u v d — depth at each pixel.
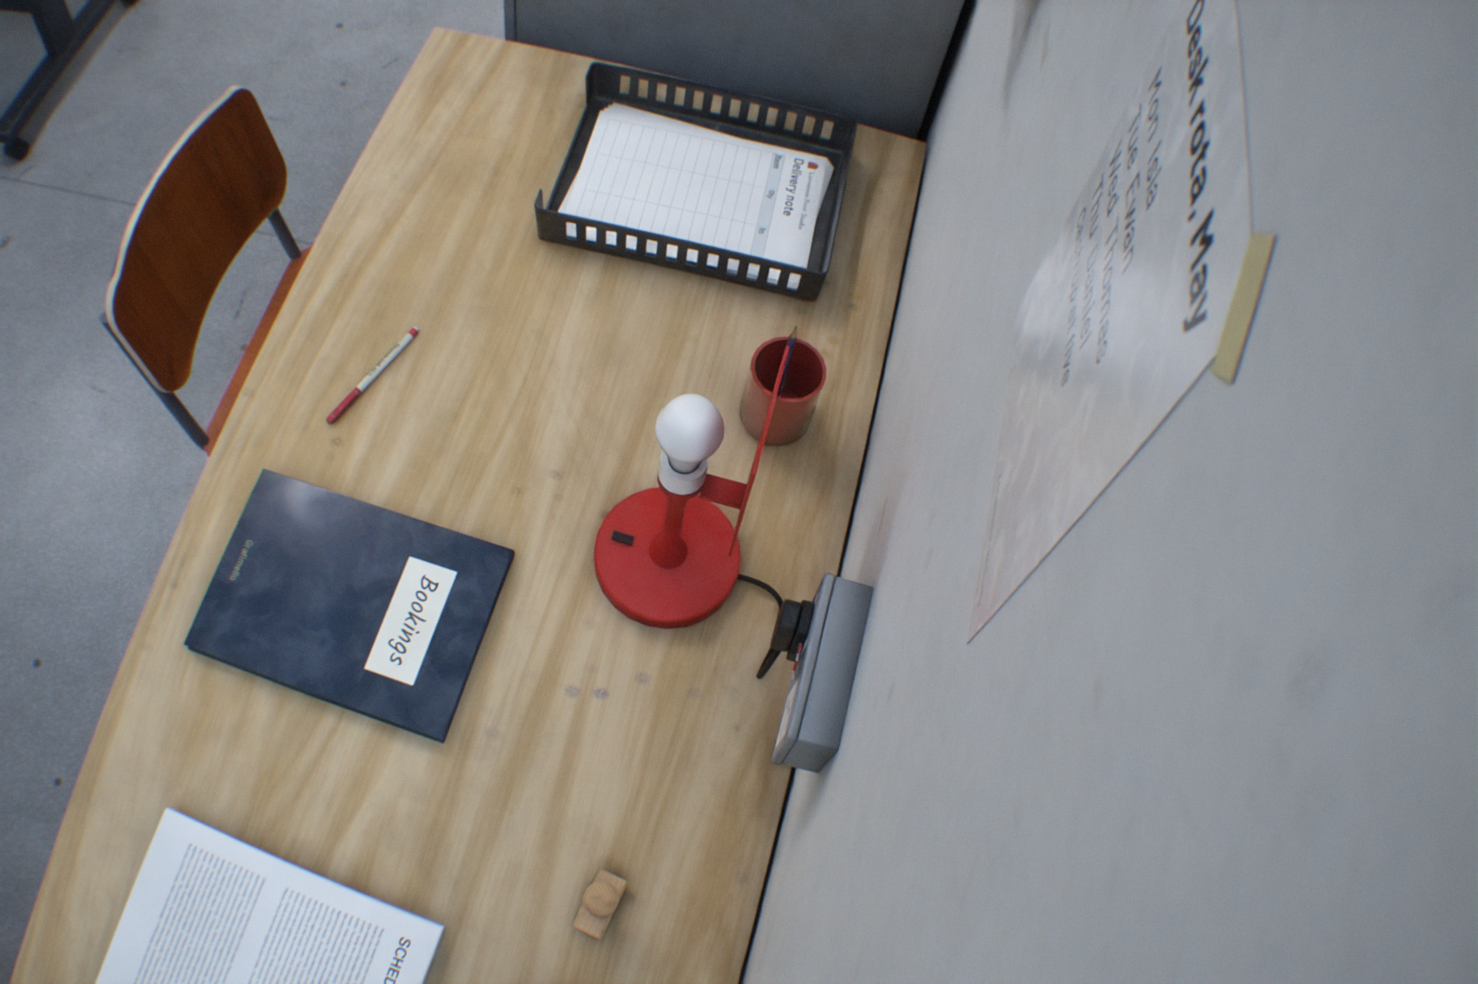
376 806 1.117
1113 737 0.350
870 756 0.776
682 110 1.500
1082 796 0.362
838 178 1.486
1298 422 0.275
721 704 1.195
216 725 1.131
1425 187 0.227
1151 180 0.454
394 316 1.346
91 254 2.208
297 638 1.162
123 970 0.996
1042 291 0.621
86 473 2.012
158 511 1.997
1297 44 0.318
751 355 1.368
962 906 0.457
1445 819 0.172
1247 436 0.307
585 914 1.080
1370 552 0.224
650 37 1.554
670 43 1.556
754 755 1.177
